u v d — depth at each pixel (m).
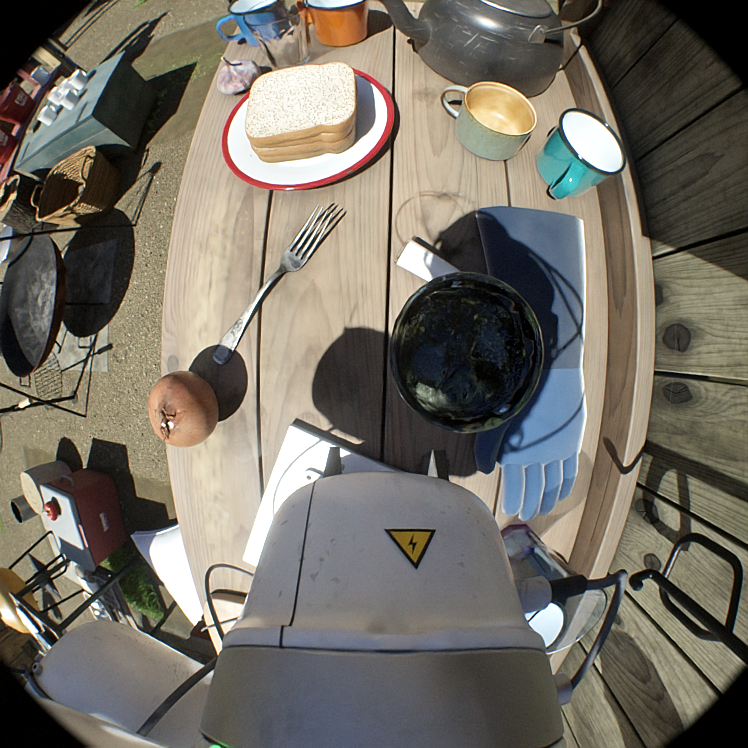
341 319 0.302
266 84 0.223
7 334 0.888
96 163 0.892
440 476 0.105
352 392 0.307
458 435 0.309
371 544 0.064
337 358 0.305
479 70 0.234
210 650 0.539
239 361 0.306
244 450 0.314
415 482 0.083
